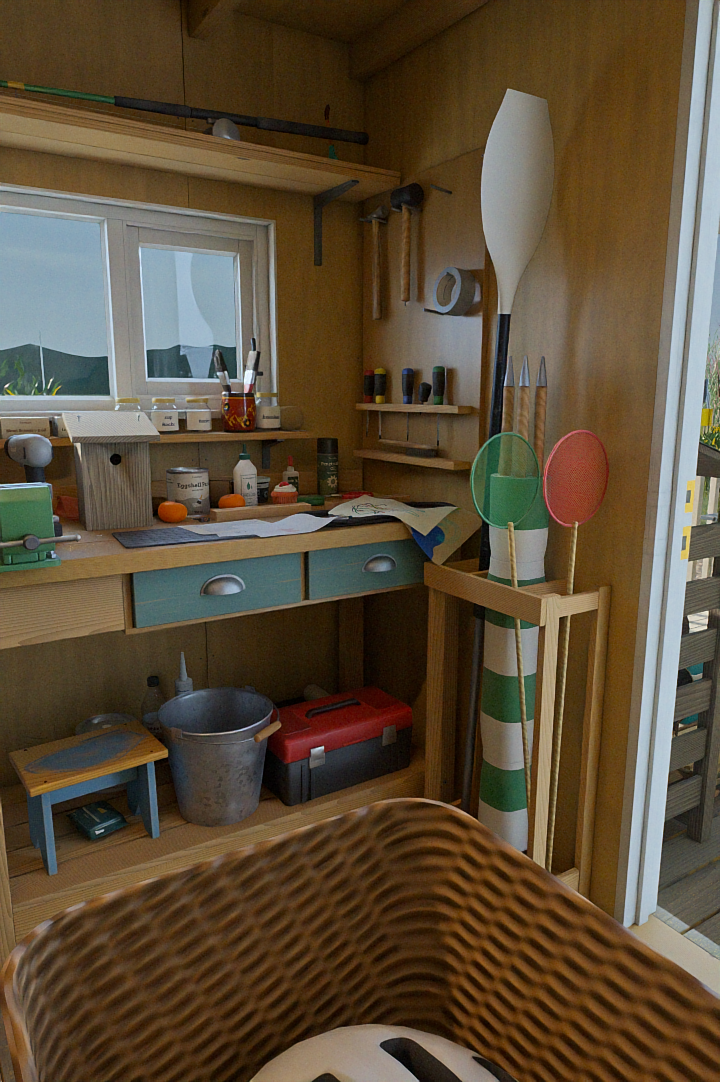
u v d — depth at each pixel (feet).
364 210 7.449
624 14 4.839
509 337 6.015
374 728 6.508
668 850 6.640
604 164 5.086
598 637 5.413
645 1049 1.080
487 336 6.229
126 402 6.348
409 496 7.003
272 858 1.332
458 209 6.283
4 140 5.660
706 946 5.486
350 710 6.646
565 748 5.963
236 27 6.590
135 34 6.167
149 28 6.216
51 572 4.614
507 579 5.580
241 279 7.221
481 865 1.373
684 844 6.729
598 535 5.460
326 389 7.679
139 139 5.625
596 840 5.786
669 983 1.045
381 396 7.380
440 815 1.454
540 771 5.319
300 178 6.636
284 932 1.358
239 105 6.719
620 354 5.136
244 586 5.437
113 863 5.430
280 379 7.385
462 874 1.418
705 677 6.523
